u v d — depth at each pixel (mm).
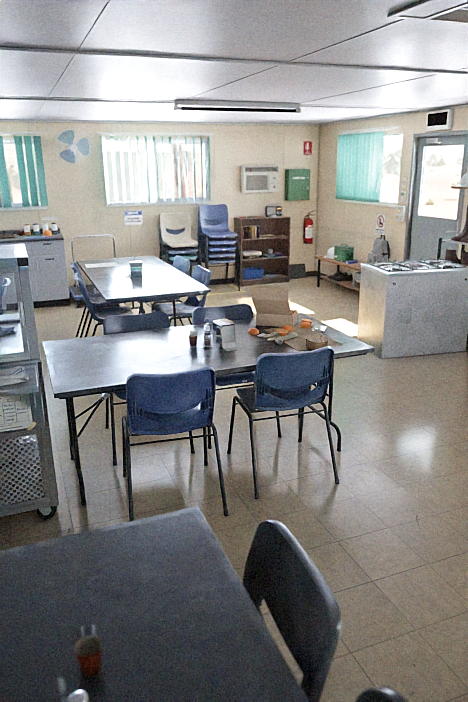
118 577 1496
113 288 4996
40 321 6808
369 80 4113
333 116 7260
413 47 2937
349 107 5989
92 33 2524
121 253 8109
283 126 8436
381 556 2685
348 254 7850
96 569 1527
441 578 2539
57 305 7554
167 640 1297
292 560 1477
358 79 4056
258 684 1184
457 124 6048
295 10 2197
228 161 8287
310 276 9304
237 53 3043
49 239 7187
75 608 1393
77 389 2755
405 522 2936
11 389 2372
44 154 7386
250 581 1631
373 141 7260
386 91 4762
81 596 1432
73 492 3241
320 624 1289
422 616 2328
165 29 2481
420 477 3352
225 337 3340
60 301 7553
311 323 3784
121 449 3724
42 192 7424
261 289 3618
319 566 2624
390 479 3335
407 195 6945
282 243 8893
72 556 1579
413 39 2744
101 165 7675
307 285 8625
